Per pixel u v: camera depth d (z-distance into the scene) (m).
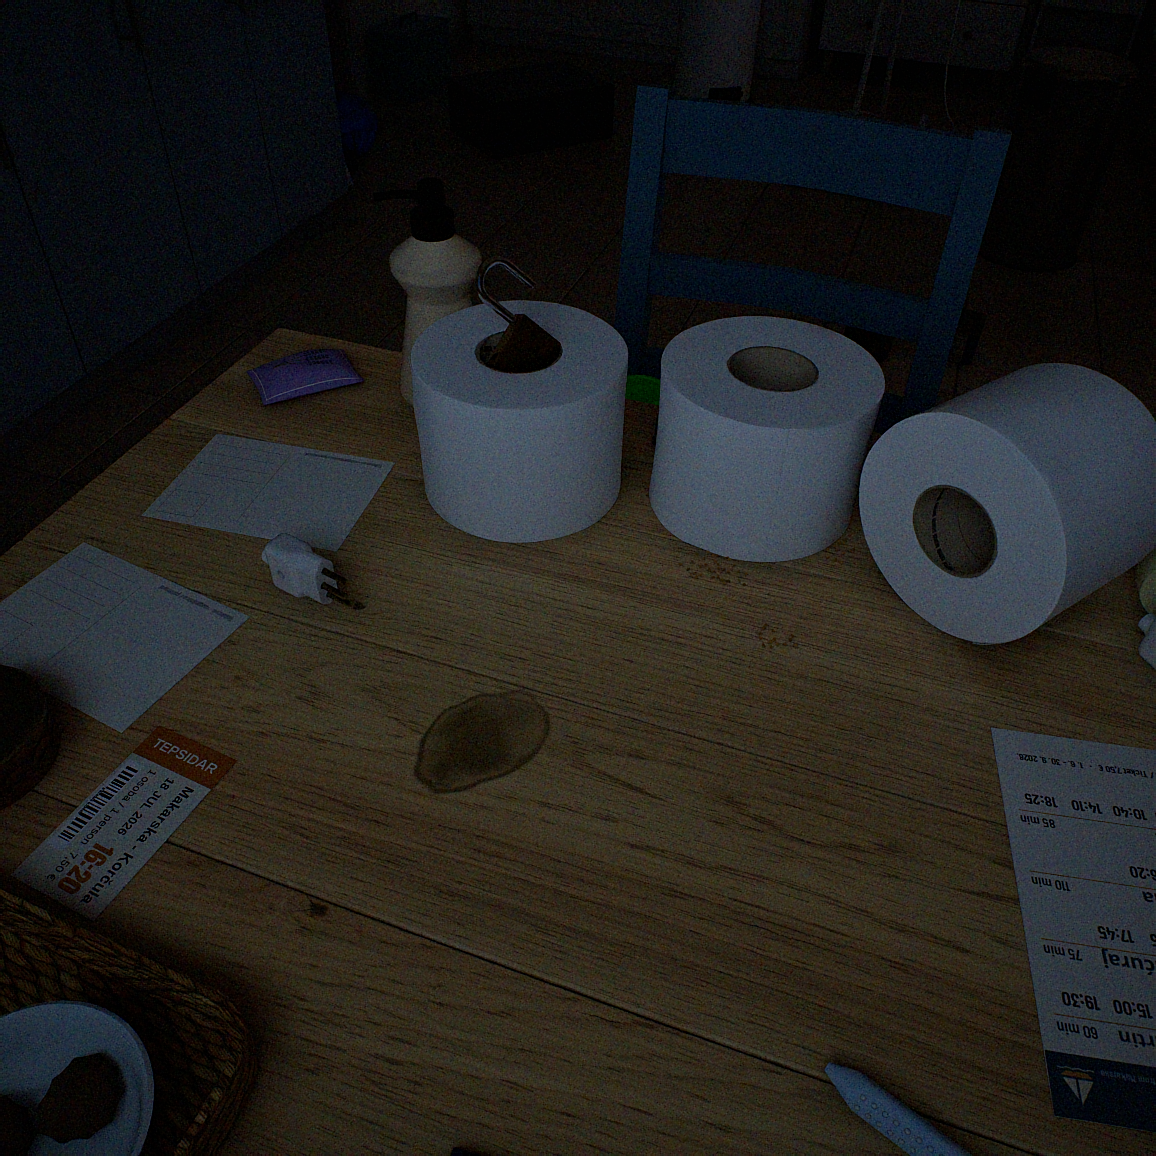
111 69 1.900
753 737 0.543
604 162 3.303
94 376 2.151
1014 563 0.539
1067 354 2.388
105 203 1.974
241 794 0.509
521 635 0.598
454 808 0.505
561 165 3.275
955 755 0.536
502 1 4.239
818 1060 0.414
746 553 0.648
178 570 0.637
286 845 0.487
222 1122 0.377
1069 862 0.486
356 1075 0.406
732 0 3.490
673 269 1.098
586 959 0.446
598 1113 0.397
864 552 0.661
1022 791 0.517
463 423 0.607
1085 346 2.420
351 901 0.466
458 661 0.582
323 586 0.600
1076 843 0.494
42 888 0.466
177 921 0.456
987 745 0.541
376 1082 0.405
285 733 0.540
